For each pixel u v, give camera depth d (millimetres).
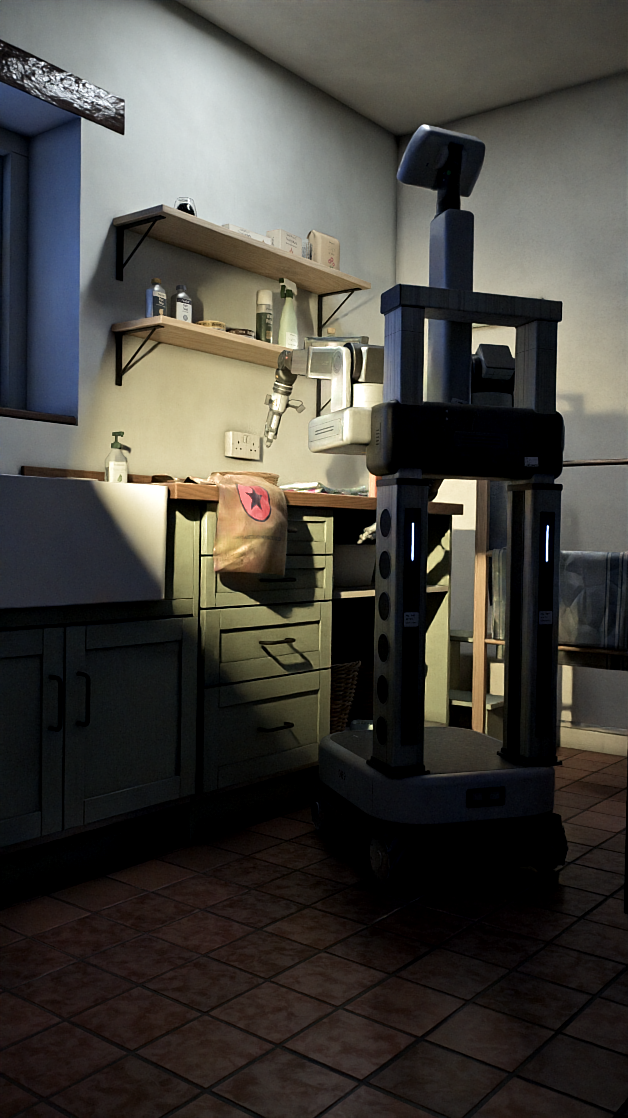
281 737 2752
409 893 2180
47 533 2075
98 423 2964
